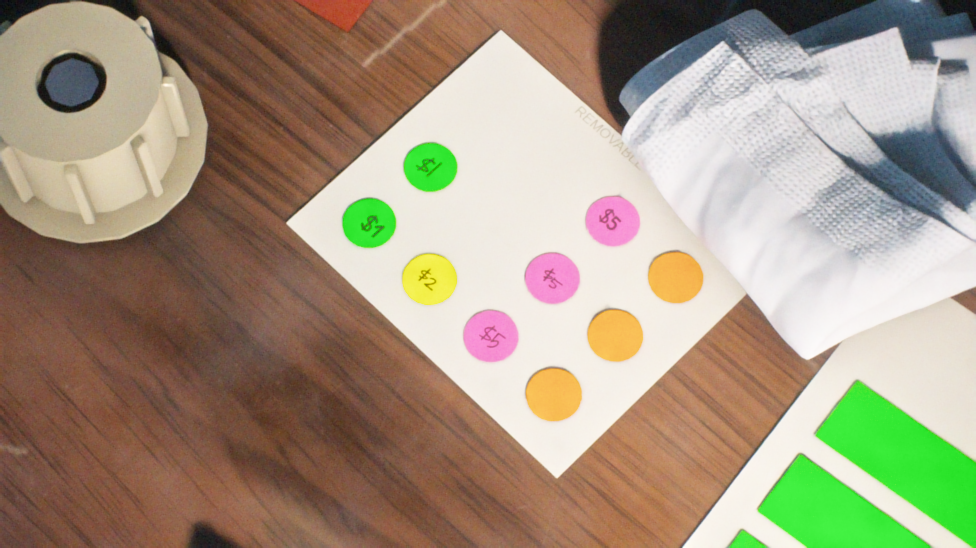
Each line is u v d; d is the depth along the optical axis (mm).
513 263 858
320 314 853
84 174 832
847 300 823
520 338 847
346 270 858
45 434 838
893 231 824
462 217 865
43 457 835
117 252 863
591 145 874
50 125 826
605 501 825
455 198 868
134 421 839
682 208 849
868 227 828
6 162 831
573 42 891
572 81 885
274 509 826
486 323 849
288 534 823
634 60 888
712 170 845
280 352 848
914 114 858
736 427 835
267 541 822
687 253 858
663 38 891
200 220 867
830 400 837
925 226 821
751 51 864
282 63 890
